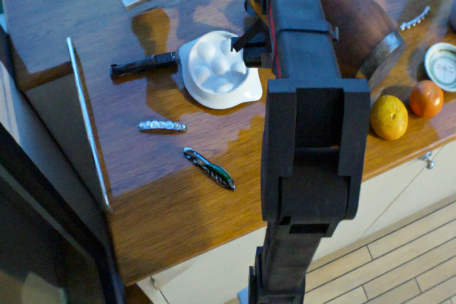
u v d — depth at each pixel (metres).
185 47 0.918
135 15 1.029
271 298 0.630
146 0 0.960
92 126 0.868
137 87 0.897
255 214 0.813
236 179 0.835
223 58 0.890
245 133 0.867
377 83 0.878
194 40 0.922
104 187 0.782
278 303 0.638
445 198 1.736
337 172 0.390
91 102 0.885
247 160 0.848
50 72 0.982
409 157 0.857
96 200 1.618
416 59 0.928
